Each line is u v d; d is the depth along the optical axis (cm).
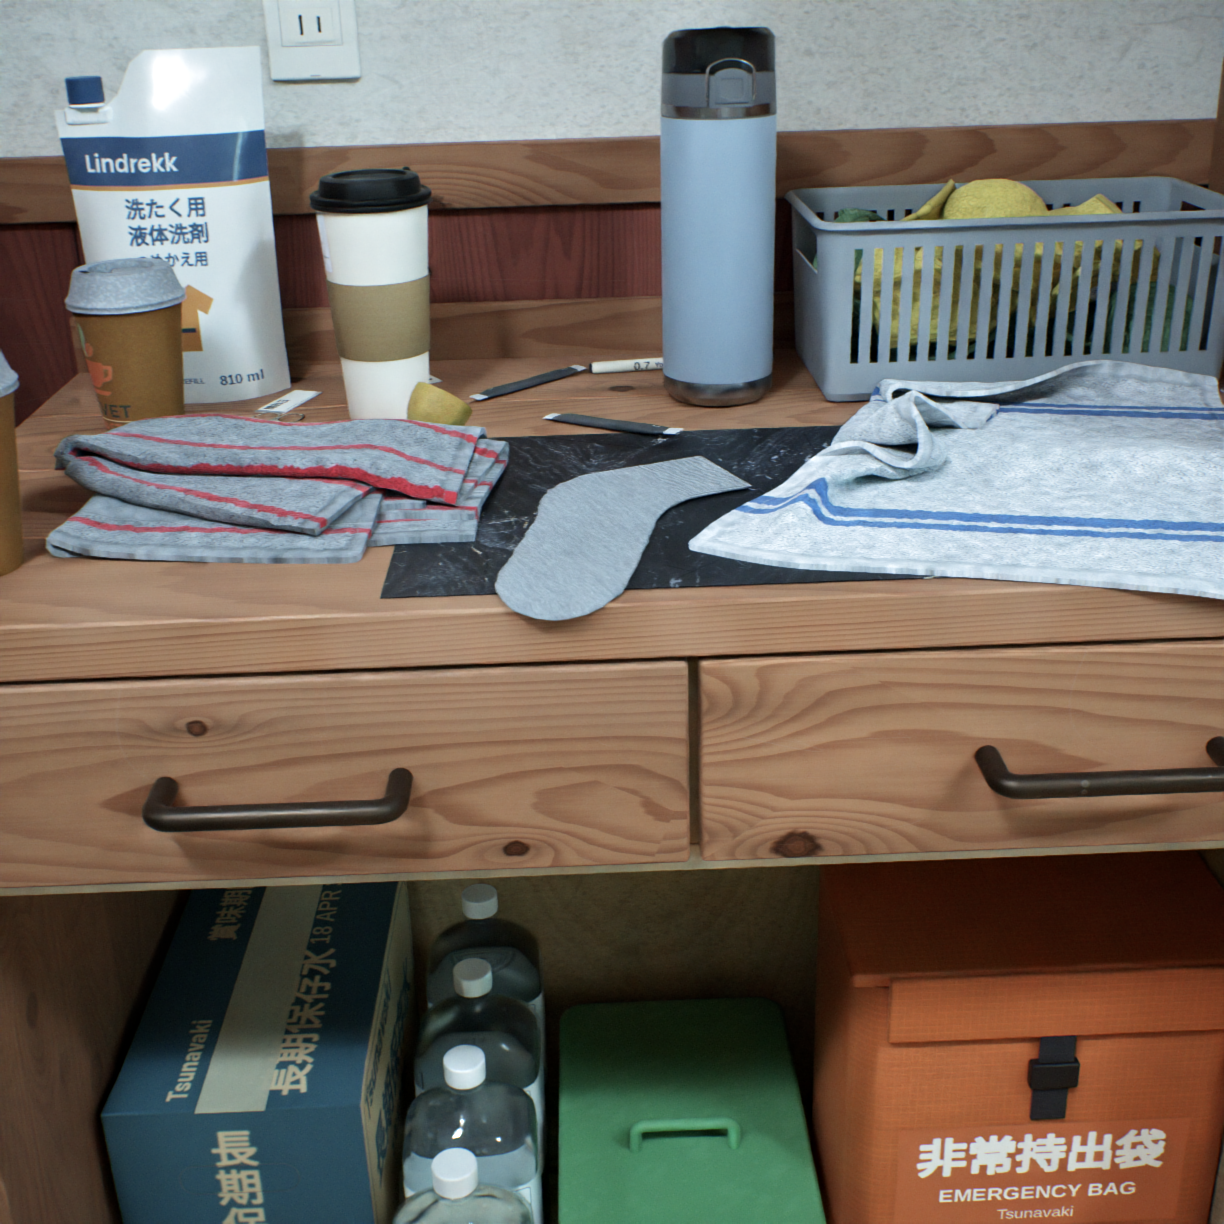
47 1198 102.0
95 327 99.2
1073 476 92.3
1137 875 119.6
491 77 118.9
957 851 87.0
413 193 103.9
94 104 108.8
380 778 81.7
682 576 81.0
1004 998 109.2
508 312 124.3
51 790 81.5
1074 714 81.4
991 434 97.8
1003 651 80.0
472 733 80.8
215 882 86.5
